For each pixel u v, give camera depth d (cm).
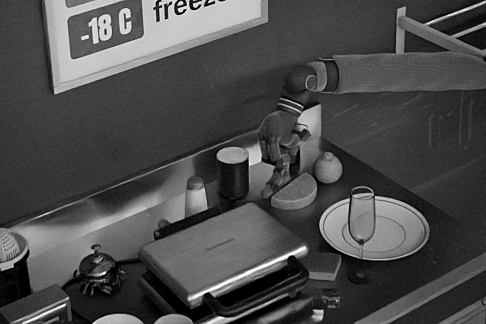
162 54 260.0
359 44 300.3
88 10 245.0
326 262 244.8
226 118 280.7
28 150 248.9
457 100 332.7
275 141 258.6
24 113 245.2
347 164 286.0
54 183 255.9
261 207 248.9
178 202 273.5
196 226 242.6
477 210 356.6
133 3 251.4
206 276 226.5
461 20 322.0
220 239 237.9
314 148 293.9
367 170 283.0
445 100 329.4
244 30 274.8
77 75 248.7
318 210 267.8
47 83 246.2
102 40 249.7
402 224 259.9
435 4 313.2
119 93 258.6
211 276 226.5
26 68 241.8
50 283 246.6
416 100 321.6
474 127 341.8
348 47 298.2
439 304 249.7
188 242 237.4
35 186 253.1
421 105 323.7
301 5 283.3
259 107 286.1
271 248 234.2
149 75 262.0
